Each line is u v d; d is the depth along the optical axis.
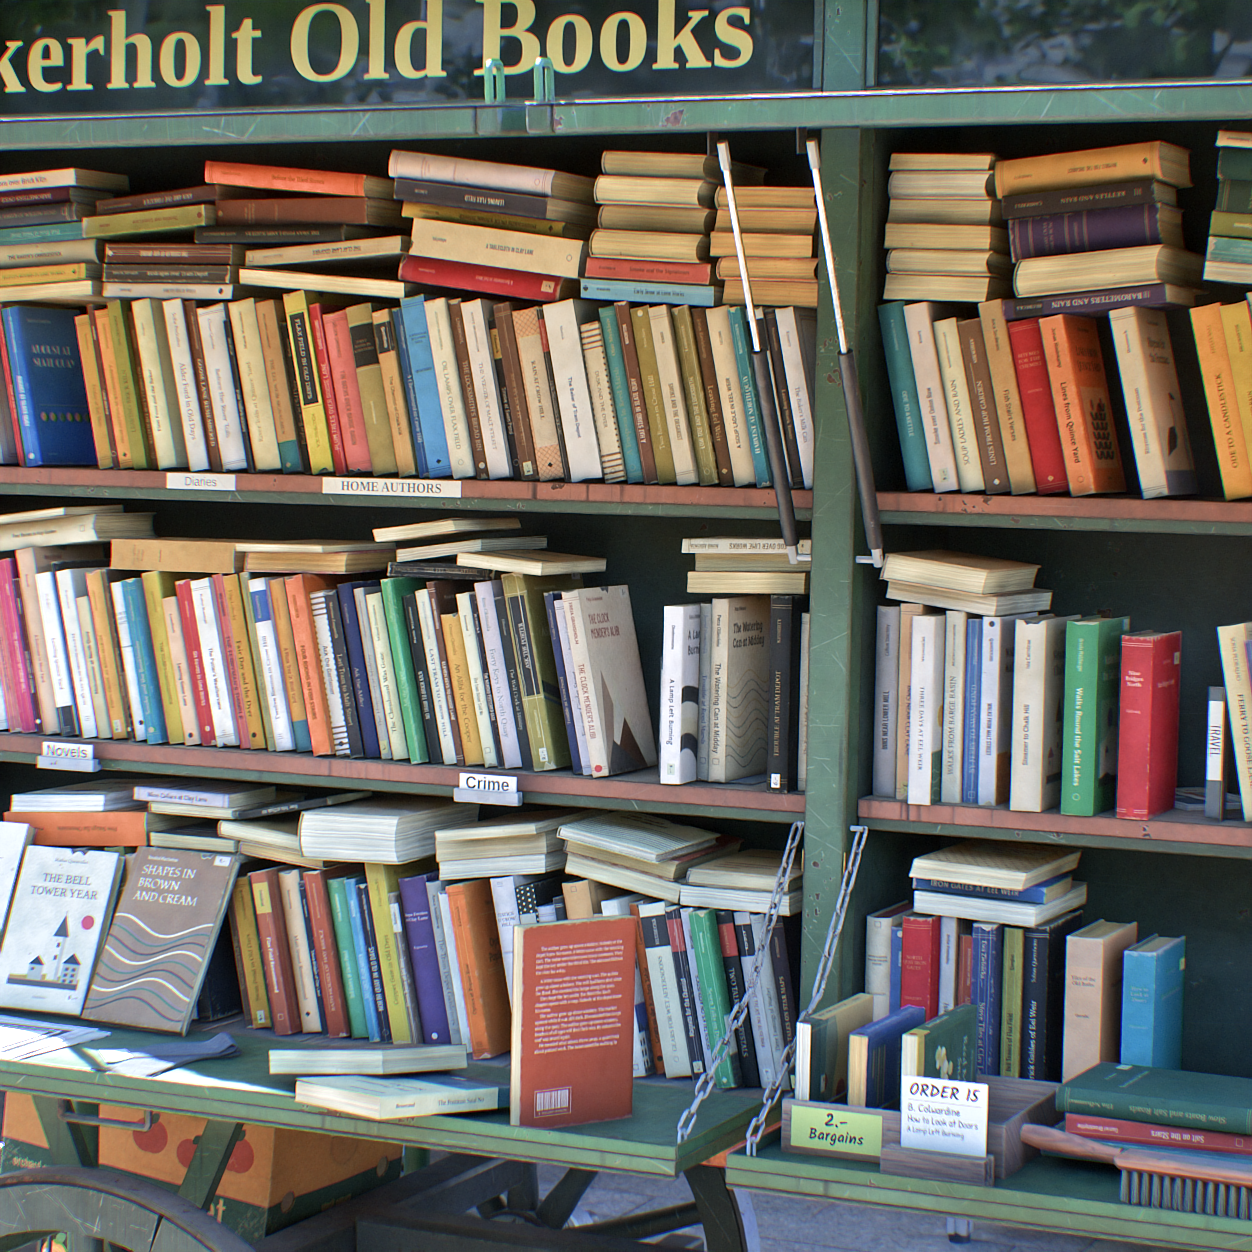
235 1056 3.551
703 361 3.448
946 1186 2.964
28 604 3.864
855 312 3.307
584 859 3.562
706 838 3.601
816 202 3.395
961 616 3.337
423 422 3.600
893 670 3.379
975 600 3.330
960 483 3.327
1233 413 3.189
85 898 3.796
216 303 3.776
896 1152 3.021
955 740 3.348
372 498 3.619
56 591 3.850
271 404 3.695
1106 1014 3.313
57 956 3.779
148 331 3.757
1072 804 3.258
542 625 3.591
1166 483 3.230
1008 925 3.355
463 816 3.772
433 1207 4.717
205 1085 3.325
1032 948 3.326
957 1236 6.841
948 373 3.321
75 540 3.849
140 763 3.779
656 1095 3.390
